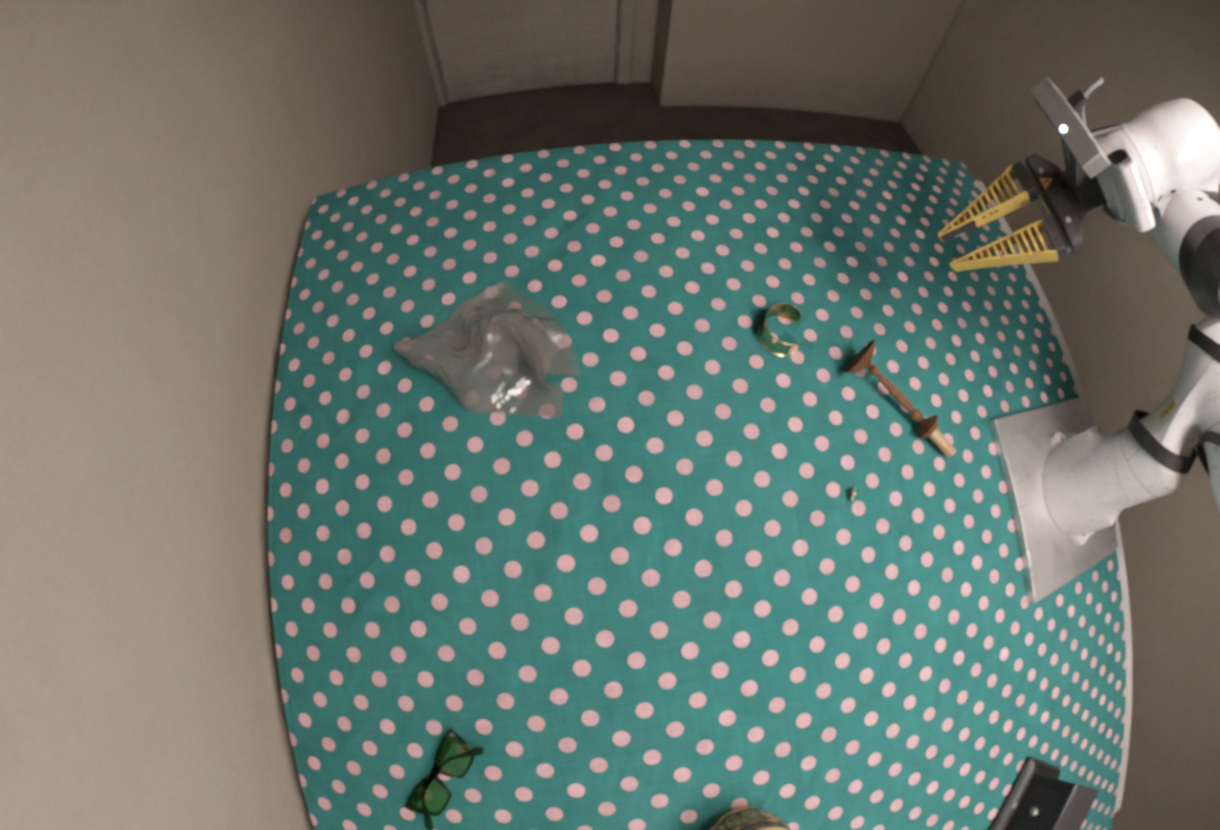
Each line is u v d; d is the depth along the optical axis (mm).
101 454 304
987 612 499
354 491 537
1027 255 349
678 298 639
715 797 428
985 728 440
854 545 533
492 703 462
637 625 499
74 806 111
